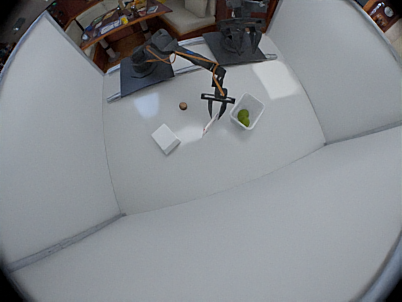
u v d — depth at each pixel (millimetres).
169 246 245
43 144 279
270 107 757
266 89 777
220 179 697
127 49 1789
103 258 196
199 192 687
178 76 791
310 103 767
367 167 174
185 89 775
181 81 785
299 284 68
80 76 535
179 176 700
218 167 706
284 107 758
